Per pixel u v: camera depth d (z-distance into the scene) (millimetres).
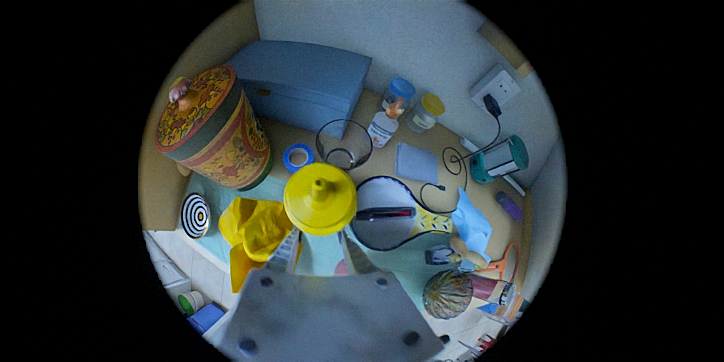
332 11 180
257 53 207
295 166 278
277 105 252
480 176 357
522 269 332
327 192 98
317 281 57
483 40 129
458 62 212
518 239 399
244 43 211
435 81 289
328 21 207
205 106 94
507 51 71
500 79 164
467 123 363
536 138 229
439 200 343
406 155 335
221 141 126
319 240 271
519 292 280
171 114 81
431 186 347
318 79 208
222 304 696
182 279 559
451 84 275
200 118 90
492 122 305
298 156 303
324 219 106
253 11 150
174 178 183
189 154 97
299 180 110
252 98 240
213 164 138
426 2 114
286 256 108
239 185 226
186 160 101
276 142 301
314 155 310
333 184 113
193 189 230
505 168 279
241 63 194
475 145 427
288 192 106
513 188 457
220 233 229
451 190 358
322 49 235
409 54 248
